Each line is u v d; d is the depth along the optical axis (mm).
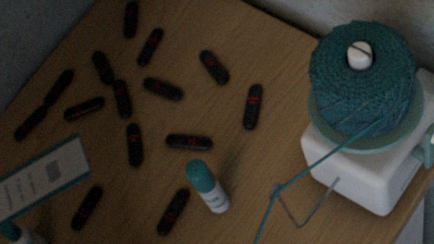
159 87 801
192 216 730
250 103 790
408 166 696
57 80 807
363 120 586
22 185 743
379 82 572
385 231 724
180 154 767
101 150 769
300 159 764
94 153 767
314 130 669
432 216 1241
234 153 768
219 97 803
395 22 763
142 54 825
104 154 766
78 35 852
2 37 766
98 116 791
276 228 725
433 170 758
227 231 723
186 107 797
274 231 723
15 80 824
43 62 864
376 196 672
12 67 808
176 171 756
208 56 821
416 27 747
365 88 570
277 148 771
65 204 734
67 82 810
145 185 748
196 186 662
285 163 762
